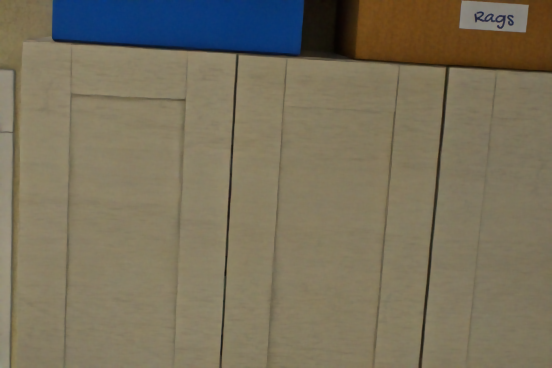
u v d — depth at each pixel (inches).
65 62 52.67
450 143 54.70
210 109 53.58
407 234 55.52
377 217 55.56
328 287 56.15
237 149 54.07
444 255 55.87
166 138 54.05
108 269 55.21
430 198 55.21
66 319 55.59
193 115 53.59
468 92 54.24
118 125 53.76
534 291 56.91
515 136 55.17
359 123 54.52
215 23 53.22
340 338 56.75
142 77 53.06
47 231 54.29
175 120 53.90
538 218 56.12
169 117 53.85
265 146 54.13
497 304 56.92
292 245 55.57
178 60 53.01
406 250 55.69
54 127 53.27
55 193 53.93
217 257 55.12
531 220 56.12
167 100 53.67
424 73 53.90
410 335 56.63
